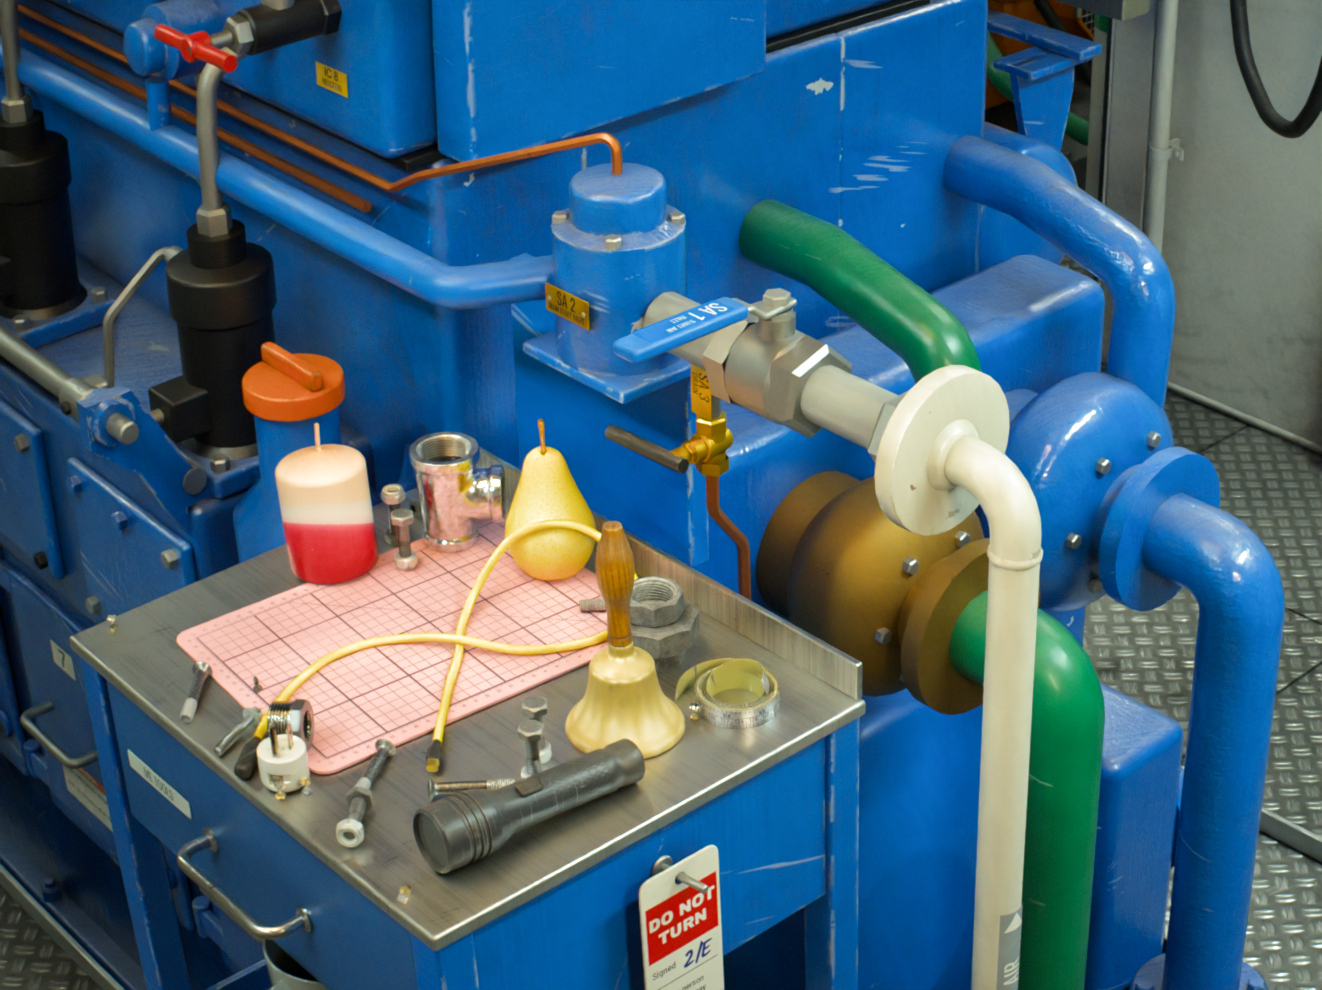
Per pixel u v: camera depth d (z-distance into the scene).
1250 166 3.785
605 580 1.596
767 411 1.696
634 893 1.592
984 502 1.598
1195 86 3.809
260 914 1.646
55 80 2.156
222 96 2.141
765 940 1.868
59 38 2.348
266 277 2.011
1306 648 3.367
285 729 1.586
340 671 1.695
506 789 1.532
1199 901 2.356
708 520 2.106
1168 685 3.275
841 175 2.309
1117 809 2.518
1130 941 2.634
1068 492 2.250
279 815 1.547
